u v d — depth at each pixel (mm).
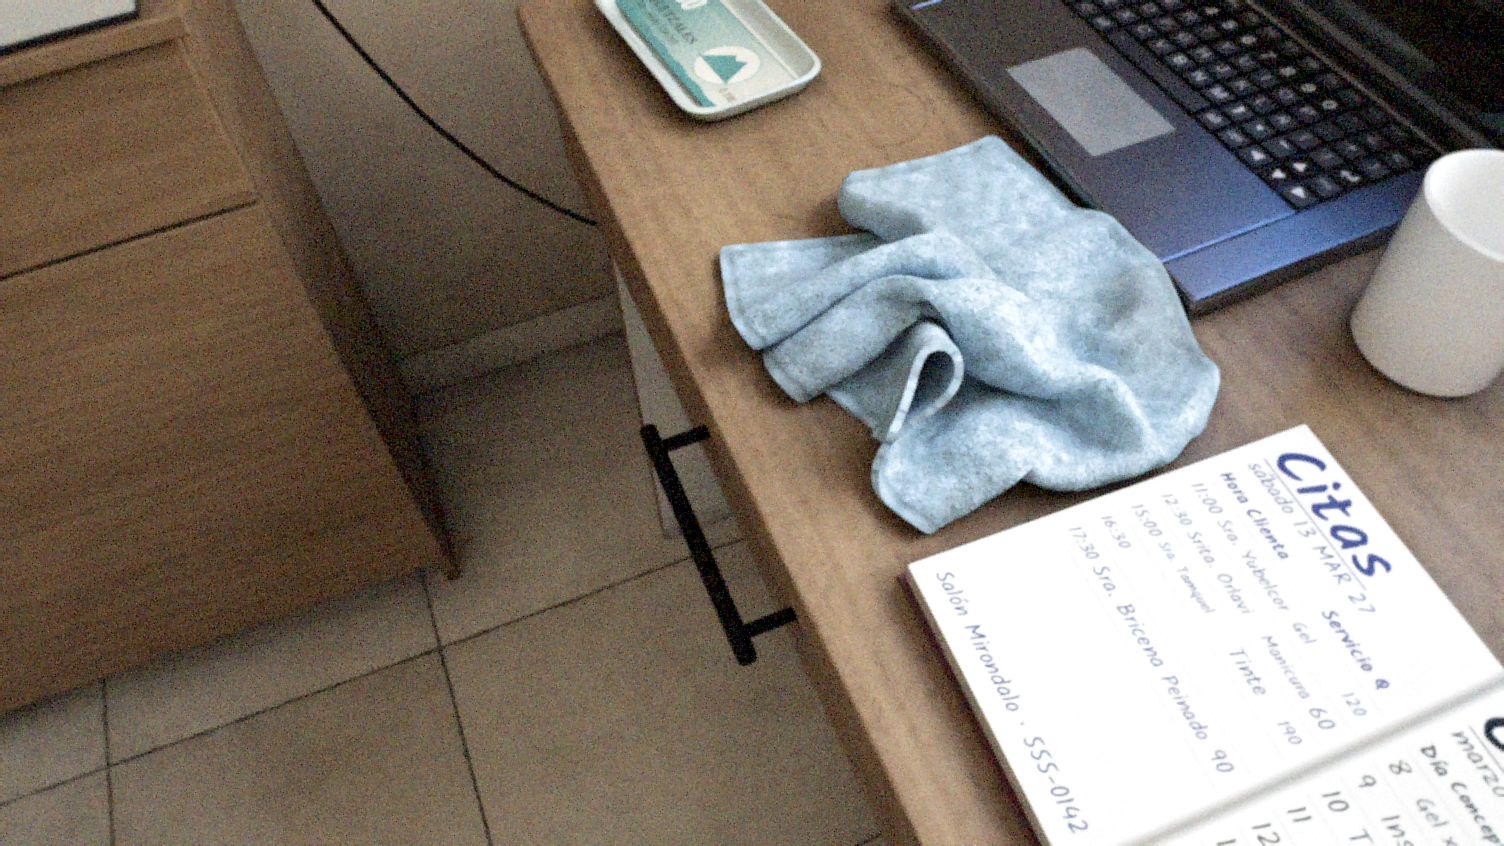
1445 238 462
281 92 1085
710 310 571
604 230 780
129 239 783
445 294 1379
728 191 627
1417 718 410
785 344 533
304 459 1027
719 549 1334
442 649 1263
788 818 1133
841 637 455
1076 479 481
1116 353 525
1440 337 491
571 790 1157
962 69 674
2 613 1022
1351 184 593
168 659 1263
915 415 477
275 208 857
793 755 1174
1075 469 483
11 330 794
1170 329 538
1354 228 570
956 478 479
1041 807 396
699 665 1241
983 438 486
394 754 1186
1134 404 485
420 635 1274
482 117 1202
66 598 1042
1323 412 518
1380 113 630
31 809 1155
